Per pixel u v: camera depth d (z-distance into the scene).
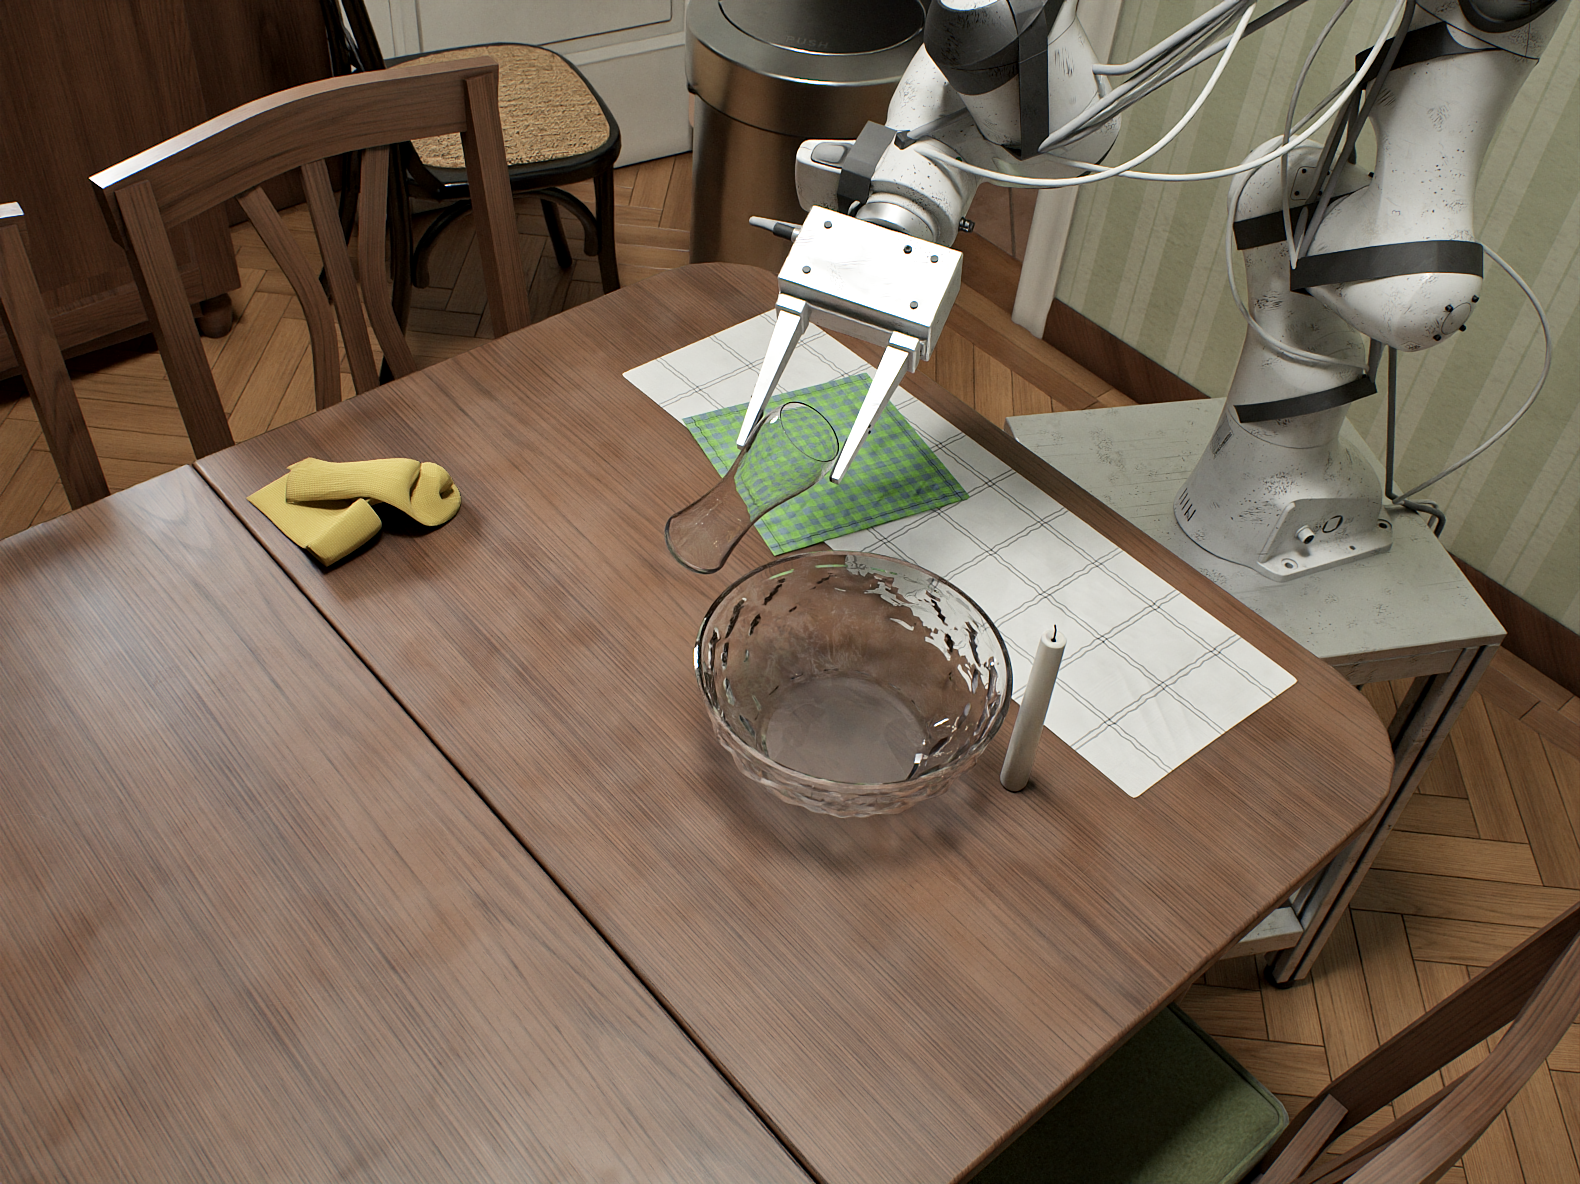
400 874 1.121
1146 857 1.182
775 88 2.262
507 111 2.431
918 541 1.411
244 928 1.081
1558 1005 0.882
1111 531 1.442
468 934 1.091
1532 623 2.391
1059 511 1.455
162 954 1.062
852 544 1.401
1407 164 1.268
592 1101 1.011
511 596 1.325
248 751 1.188
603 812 1.173
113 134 2.366
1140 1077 1.354
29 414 2.571
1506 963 1.027
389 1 2.754
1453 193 1.273
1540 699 2.373
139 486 1.385
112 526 1.347
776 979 1.084
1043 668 1.117
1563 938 0.982
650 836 1.161
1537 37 1.217
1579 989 0.893
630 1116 1.005
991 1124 1.020
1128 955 1.120
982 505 1.452
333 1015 1.040
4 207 1.343
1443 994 1.990
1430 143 1.259
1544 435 2.250
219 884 1.104
